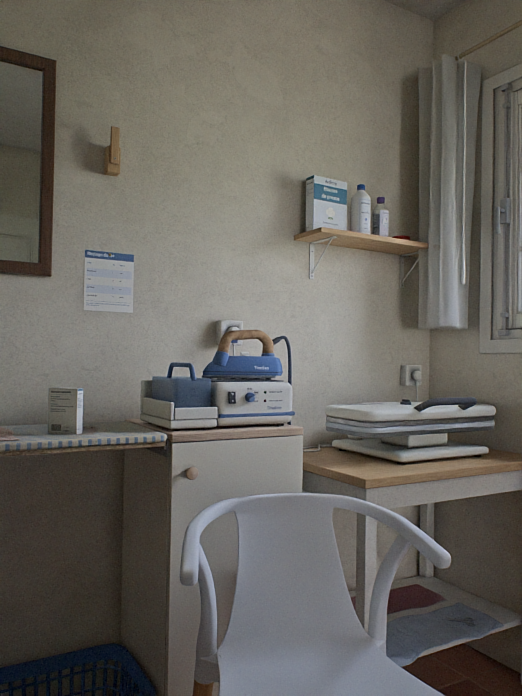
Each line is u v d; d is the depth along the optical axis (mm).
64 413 1428
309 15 2155
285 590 1309
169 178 1880
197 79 1931
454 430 1927
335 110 2212
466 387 2278
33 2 1678
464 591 2210
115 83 1795
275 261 2077
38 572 1676
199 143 1933
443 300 2199
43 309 1687
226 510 1320
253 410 1620
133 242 1820
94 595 1755
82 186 1744
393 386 2349
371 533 1606
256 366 1709
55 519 1700
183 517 1478
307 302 2144
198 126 1932
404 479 1640
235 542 1551
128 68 1815
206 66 1947
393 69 2358
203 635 1207
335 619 1306
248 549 1313
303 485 1874
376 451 1873
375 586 1291
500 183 2153
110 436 1399
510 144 2120
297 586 1317
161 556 1506
